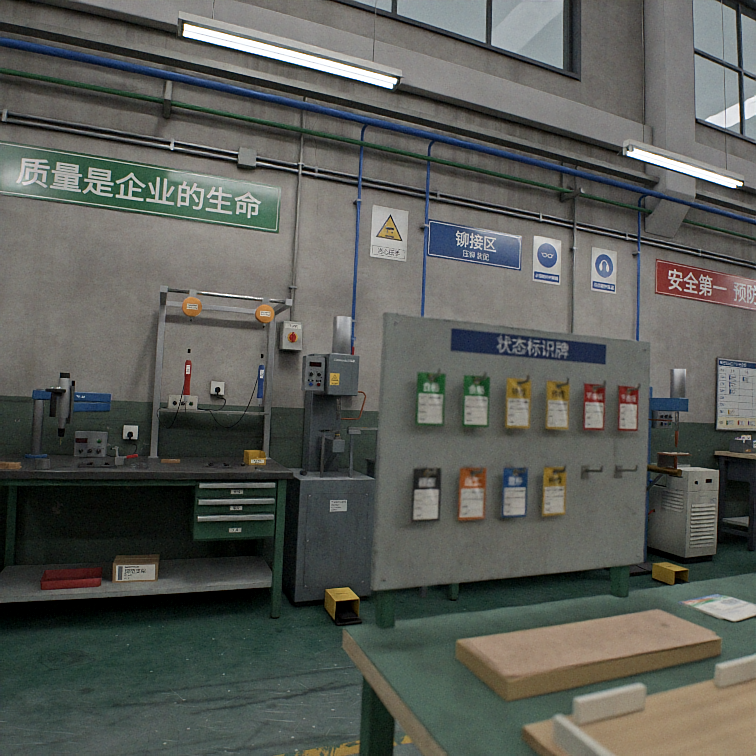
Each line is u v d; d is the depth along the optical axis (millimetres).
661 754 641
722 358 5547
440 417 1050
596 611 1166
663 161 3915
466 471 1069
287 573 3491
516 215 4627
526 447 1148
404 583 1040
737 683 819
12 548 3157
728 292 5629
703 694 785
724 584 1372
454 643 985
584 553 1200
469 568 1092
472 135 4386
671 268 5322
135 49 3413
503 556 1122
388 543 1030
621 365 1250
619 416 1215
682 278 5376
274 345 3790
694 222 5334
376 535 1021
